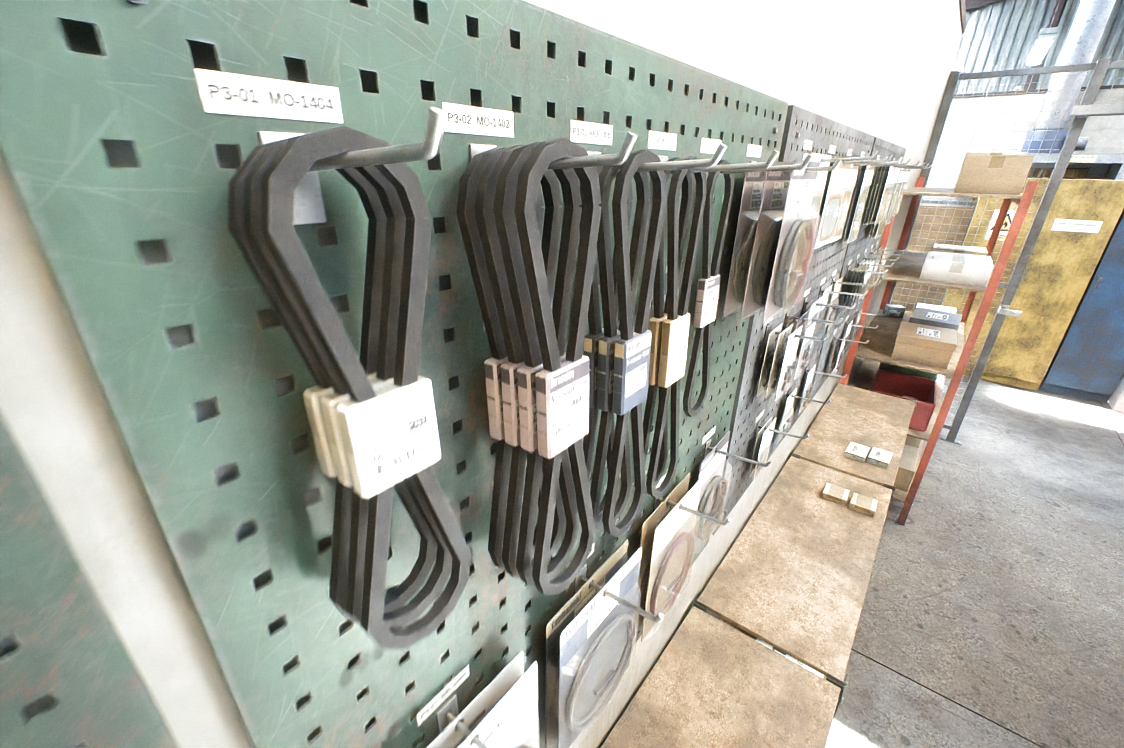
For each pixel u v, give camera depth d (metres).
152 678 0.269
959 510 2.830
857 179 1.405
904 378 2.867
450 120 0.298
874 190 1.582
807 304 1.224
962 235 4.728
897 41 1.430
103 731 0.238
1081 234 3.917
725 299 0.731
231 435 0.248
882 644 2.017
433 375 0.343
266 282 0.220
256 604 0.283
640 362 0.458
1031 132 6.131
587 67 0.383
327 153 0.196
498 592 0.485
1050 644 2.029
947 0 2.029
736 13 0.597
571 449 0.376
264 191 0.185
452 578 0.326
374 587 0.267
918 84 2.018
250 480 0.261
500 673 0.494
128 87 0.185
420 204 0.234
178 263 0.212
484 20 0.299
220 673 0.295
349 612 0.284
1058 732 1.708
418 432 0.263
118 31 0.179
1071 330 4.164
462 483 0.398
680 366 0.583
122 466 0.232
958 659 1.960
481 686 0.508
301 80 0.248
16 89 0.164
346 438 0.237
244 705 0.295
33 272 0.193
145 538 0.248
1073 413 4.011
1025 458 3.361
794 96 0.846
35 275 0.193
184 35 0.194
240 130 0.216
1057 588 2.305
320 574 0.313
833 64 0.980
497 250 0.304
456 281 0.336
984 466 3.261
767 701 1.029
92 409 0.218
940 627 2.097
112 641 0.230
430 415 0.267
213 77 0.204
